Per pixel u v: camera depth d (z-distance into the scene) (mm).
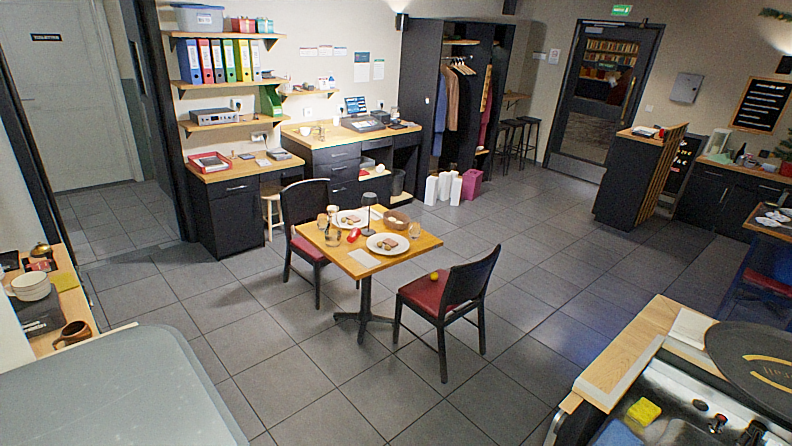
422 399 2486
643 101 5293
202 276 3440
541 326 3150
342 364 2690
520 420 2399
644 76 5197
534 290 3565
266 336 2871
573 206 5261
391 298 3339
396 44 4599
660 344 1305
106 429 224
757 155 4611
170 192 3695
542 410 2471
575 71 5811
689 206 4889
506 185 5769
